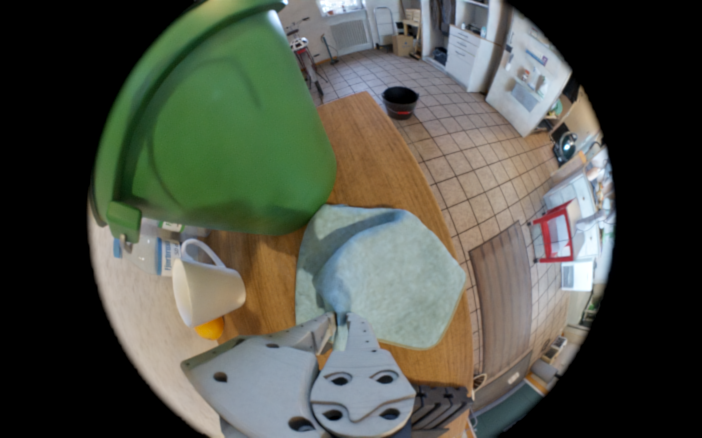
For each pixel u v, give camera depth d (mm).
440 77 1297
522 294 611
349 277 104
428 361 106
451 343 106
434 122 1148
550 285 473
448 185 1002
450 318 114
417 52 1574
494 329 623
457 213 943
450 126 1104
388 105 1085
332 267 108
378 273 125
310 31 1229
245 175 67
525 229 738
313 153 112
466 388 68
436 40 1038
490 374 442
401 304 128
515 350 431
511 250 749
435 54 1120
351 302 97
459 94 1172
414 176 160
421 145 1122
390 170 168
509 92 659
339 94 1507
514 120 848
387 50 1625
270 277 170
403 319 126
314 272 149
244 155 59
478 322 699
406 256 125
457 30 499
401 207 156
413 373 105
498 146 947
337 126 202
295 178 104
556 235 400
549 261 437
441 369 97
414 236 121
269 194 91
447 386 84
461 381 80
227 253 198
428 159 1083
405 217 123
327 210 153
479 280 785
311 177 122
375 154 177
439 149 1080
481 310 717
